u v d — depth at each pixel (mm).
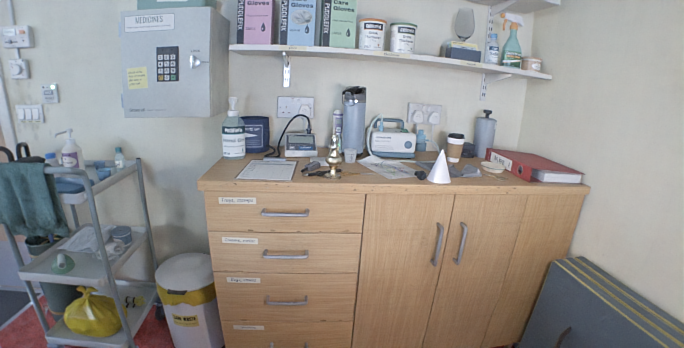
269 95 1223
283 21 988
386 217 900
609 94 876
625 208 819
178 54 901
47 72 1069
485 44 1243
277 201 850
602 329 702
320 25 1061
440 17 1196
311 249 906
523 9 1147
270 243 886
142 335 1230
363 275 953
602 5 869
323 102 1255
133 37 865
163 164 1255
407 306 1012
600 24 885
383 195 878
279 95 1228
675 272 657
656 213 718
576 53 1007
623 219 824
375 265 946
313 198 859
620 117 838
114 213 1293
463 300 1036
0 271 1310
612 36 844
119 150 1083
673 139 675
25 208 720
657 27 702
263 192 839
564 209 975
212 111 993
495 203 929
